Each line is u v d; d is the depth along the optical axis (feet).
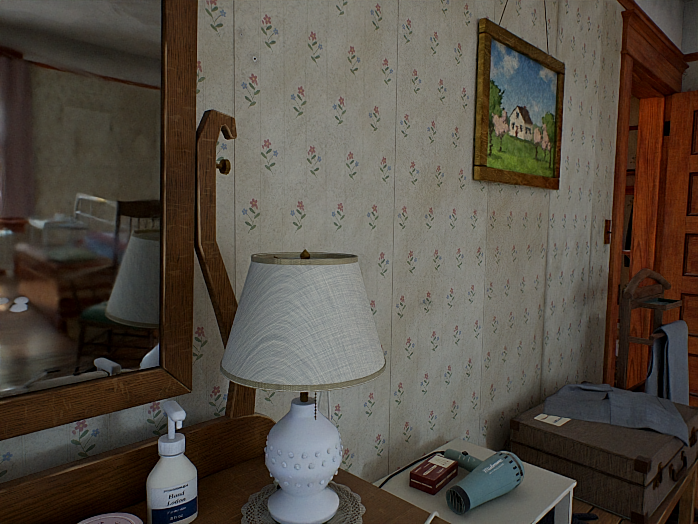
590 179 7.174
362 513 2.359
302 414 2.286
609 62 7.395
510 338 5.739
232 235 3.035
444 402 4.842
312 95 3.405
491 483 3.600
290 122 3.288
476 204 5.011
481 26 4.752
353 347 2.071
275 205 3.248
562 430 4.988
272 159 3.206
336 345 2.027
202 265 2.616
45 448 2.385
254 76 3.068
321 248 3.560
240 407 2.805
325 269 2.073
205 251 2.584
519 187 5.641
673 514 6.575
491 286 5.342
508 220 5.510
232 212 3.024
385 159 3.984
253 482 2.634
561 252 6.613
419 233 4.371
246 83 3.031
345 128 3.647
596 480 4.652
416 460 4.255
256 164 3.122
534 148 5.721
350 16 3.606
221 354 3.037
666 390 6.543
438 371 4.731
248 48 3.025
